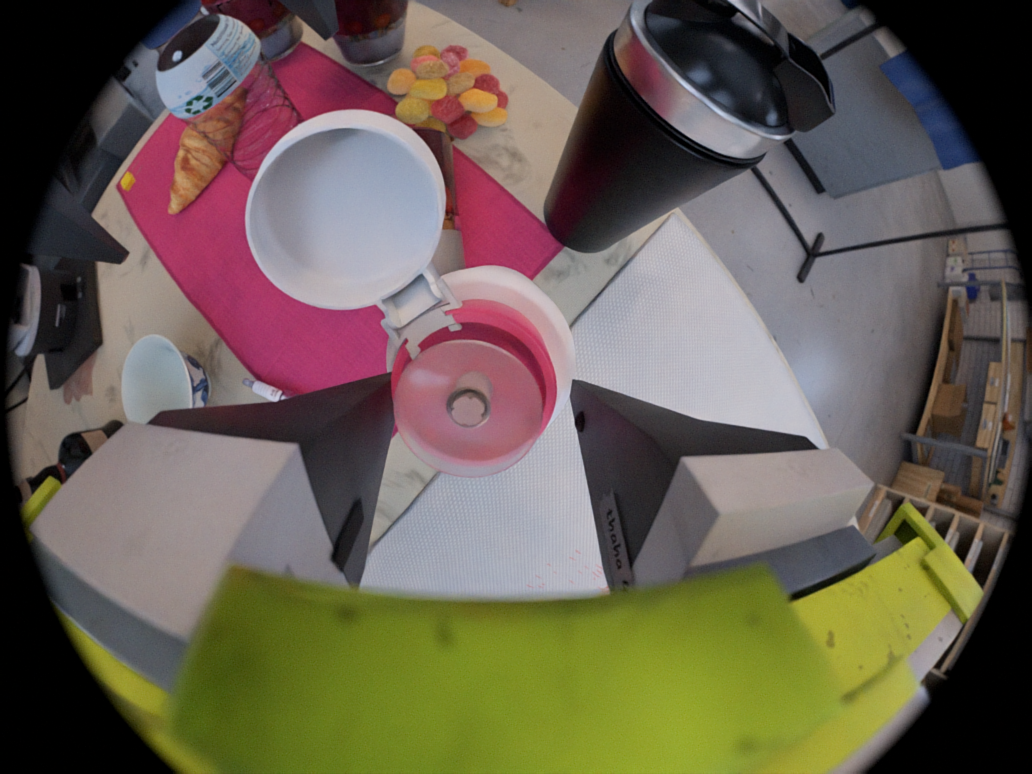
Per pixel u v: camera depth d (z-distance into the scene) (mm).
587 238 246
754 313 329
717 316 314
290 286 70
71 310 162
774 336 1352
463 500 287
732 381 325
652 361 305
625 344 299
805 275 1334
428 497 282
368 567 278
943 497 1387
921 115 383
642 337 301
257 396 249
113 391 209
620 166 146
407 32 230
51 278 127
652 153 125
